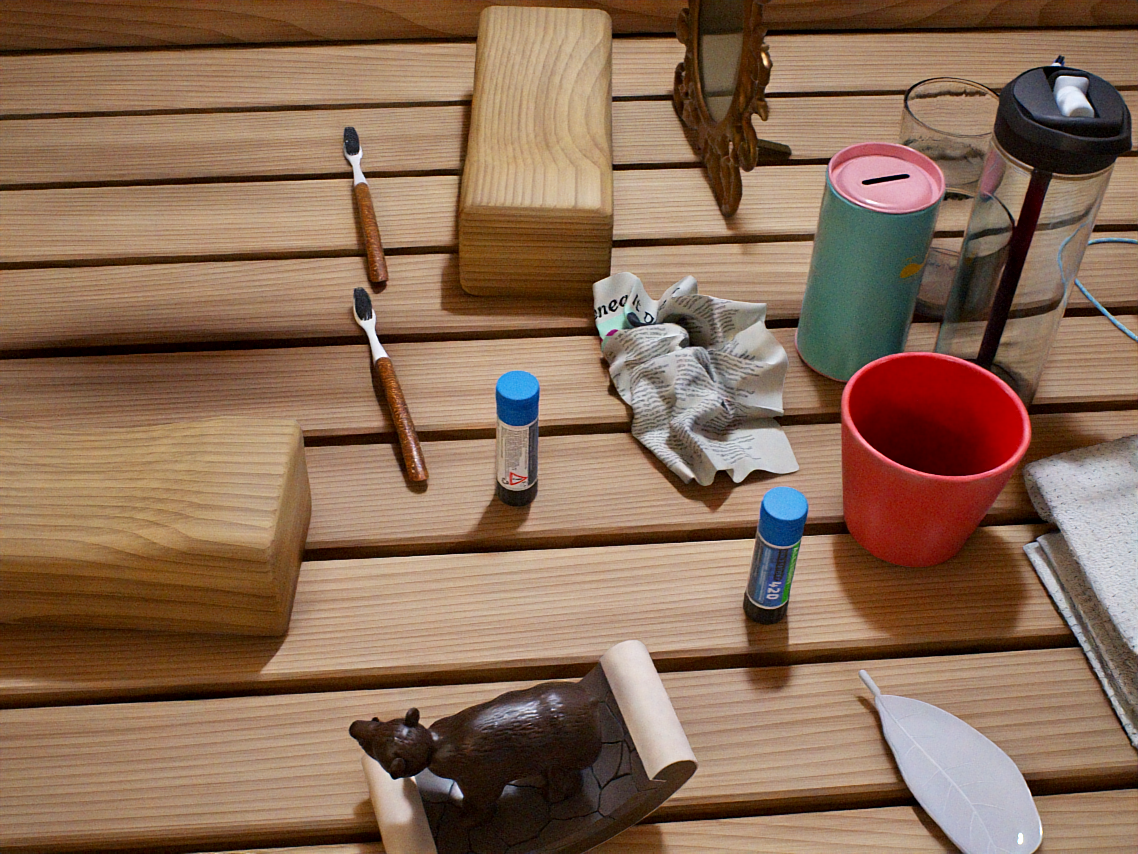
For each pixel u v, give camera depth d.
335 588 0.894
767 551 0.840
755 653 0.875
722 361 1.004
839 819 0.797
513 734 0.722
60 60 1.276
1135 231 1.156
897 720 0.835
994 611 0.896
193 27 1.295
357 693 0.843
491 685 0.850
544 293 1.073
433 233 1.128
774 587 0.860
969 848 0.780
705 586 0.903
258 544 0.809
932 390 0.922
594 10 1.194
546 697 0.733
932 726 0.834
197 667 0.852
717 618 0.887
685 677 0.857
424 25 1.315
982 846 0.784
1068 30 1.378
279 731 0.824
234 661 0.856
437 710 0.837
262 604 0.837
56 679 0.843
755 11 1.041
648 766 0.743
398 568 0.906
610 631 0.878
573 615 0.886
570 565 0.912
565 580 0.903
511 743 0.722
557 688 0.739
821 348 1.018
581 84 1.143
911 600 0.900
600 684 0.785
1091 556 0.870
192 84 1.256
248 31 1.303
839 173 0.960
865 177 0.951
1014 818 0.795
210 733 0.822
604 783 0.760
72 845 0.779
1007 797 0.803
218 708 0.833
